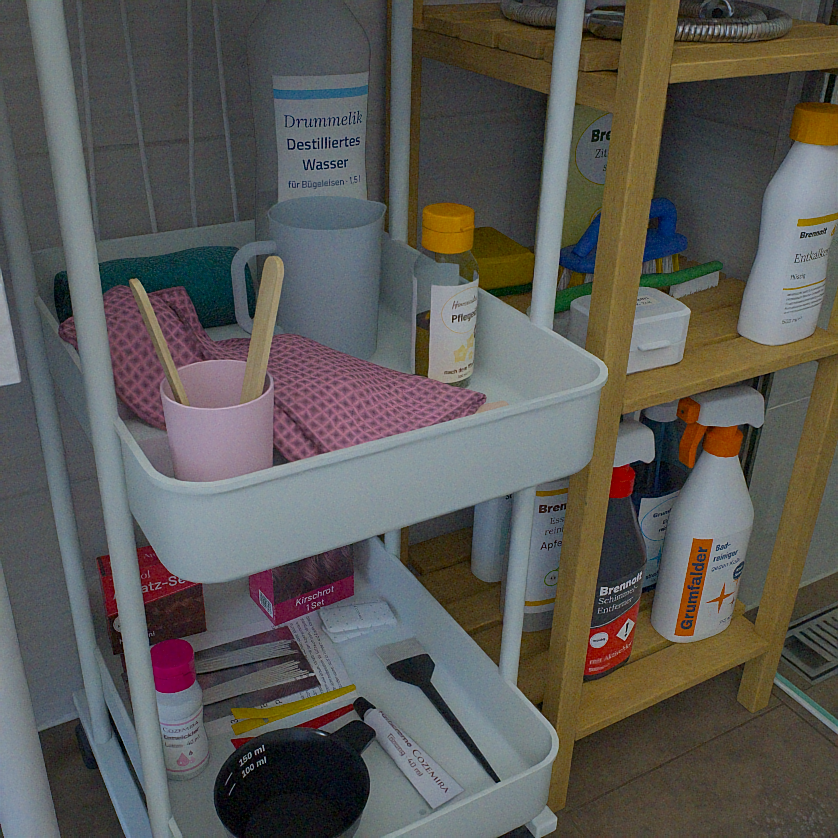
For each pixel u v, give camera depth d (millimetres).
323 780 790
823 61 696
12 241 670
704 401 891
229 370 561
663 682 967
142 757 665
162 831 698
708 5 767
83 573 812
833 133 765
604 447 755
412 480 558
